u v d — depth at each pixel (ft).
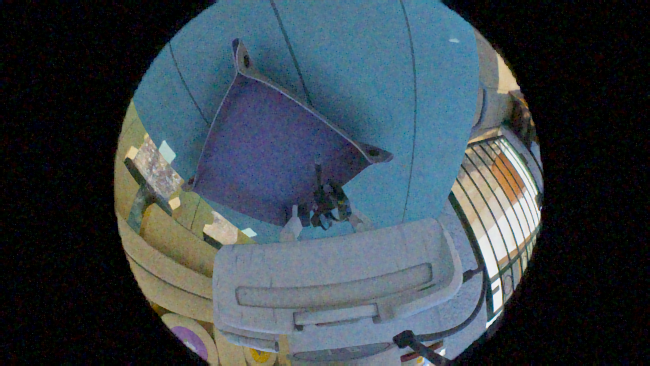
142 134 0.546
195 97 0.459
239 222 1.098
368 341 1.281
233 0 0.208
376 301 0.294
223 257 0.391
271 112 0.578
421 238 0.386
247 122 0.589
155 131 0.486
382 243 0.394
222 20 0.268
